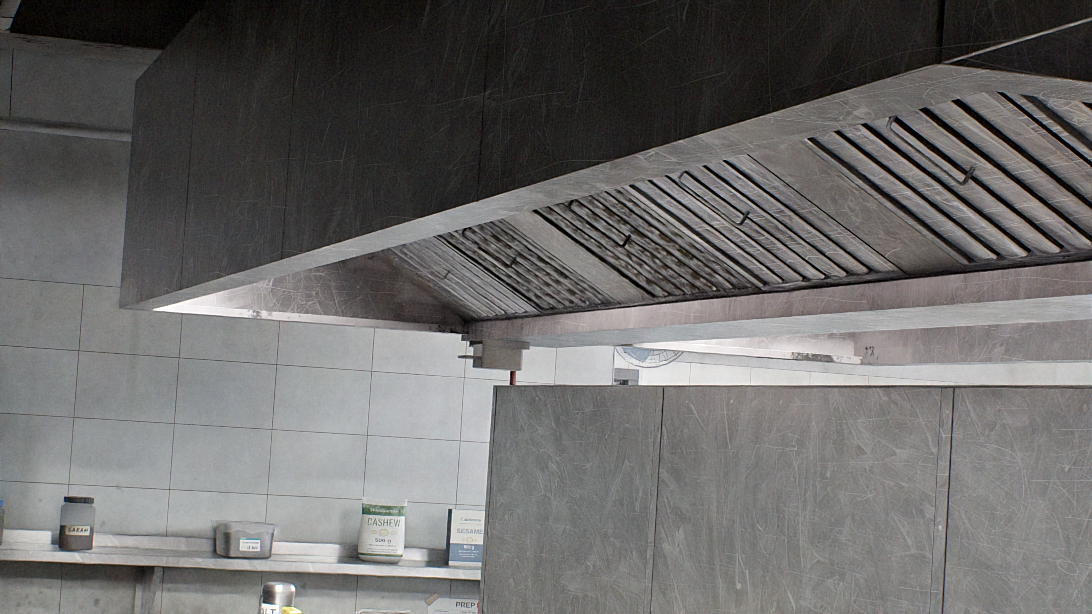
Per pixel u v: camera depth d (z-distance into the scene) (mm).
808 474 3362
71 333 6490
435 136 2213
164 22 5058
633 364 9662
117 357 6528
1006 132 2355
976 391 2875
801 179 2869
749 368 10024
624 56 1664
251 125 3327
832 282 3194
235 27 3560
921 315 3082
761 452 3544
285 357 6681
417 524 6786
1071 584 2616
